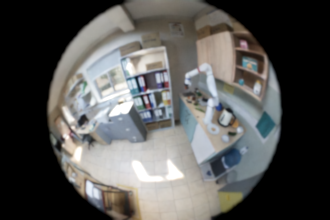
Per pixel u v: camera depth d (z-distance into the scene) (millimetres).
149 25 607
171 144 1530
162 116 1596
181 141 1551
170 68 1262
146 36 629
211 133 635
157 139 1697
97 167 933
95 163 1014
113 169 1020
